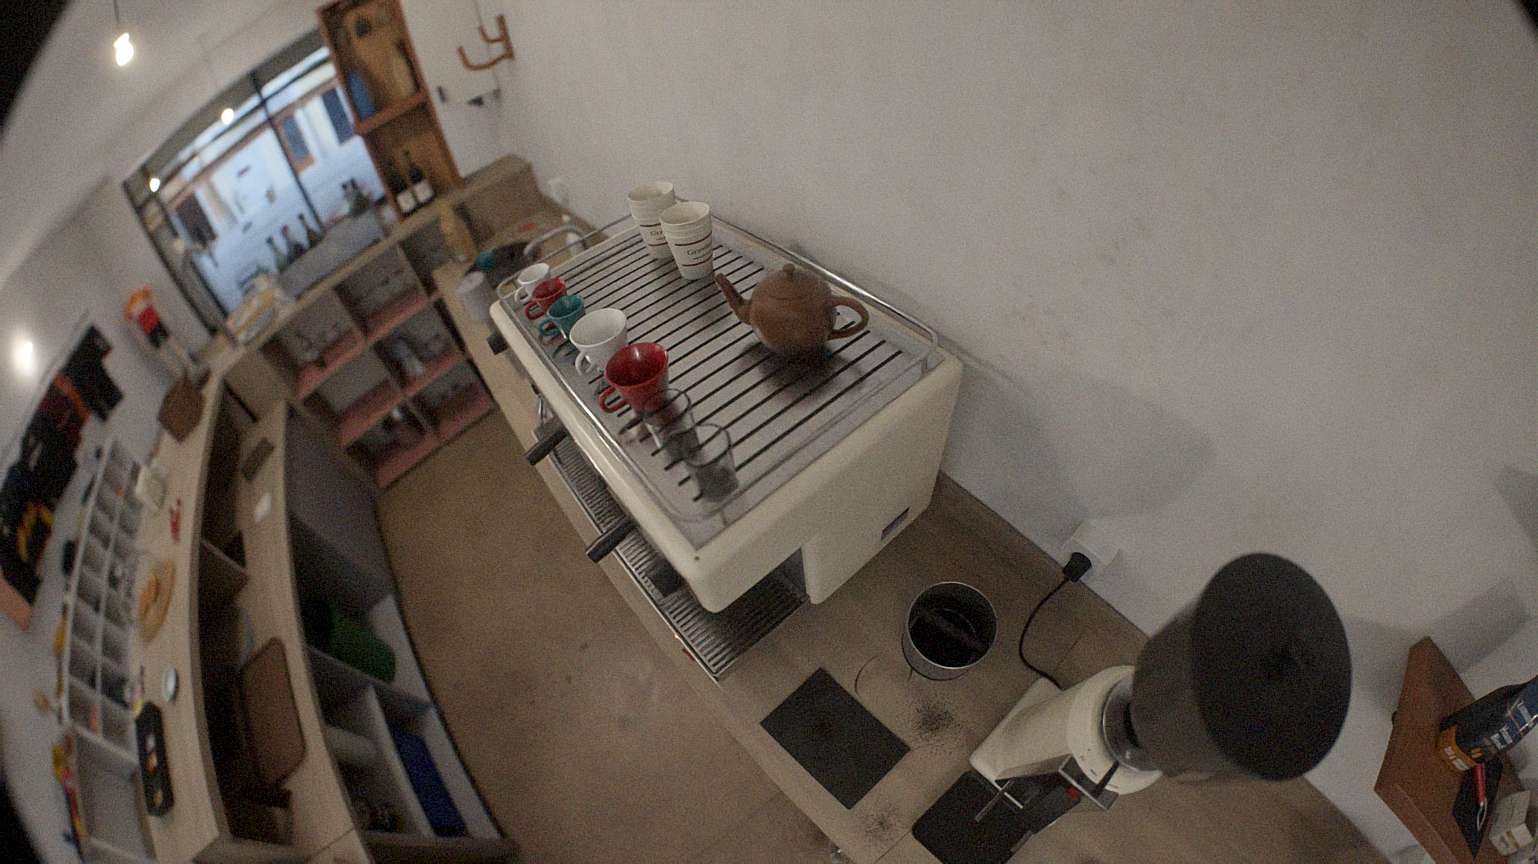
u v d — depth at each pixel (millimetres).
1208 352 467
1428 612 290
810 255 952
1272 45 219
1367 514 355
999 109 494
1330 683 247
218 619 1016
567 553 2113
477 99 2103
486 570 2074
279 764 770
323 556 1548
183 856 311
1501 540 176
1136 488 662
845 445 630
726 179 997
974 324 746
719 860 1379
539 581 2036
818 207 849
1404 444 288
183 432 1119
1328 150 236
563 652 1847
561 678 1782
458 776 1441
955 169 599
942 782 764
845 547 802
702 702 1723
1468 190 121
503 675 1785
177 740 490
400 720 1509
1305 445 406
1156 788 687
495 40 1331
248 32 1812
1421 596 299
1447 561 257
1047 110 450
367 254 1685
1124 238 478
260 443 1494
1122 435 636
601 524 974
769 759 812
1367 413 320
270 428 1561
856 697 871
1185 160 367
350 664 1425
